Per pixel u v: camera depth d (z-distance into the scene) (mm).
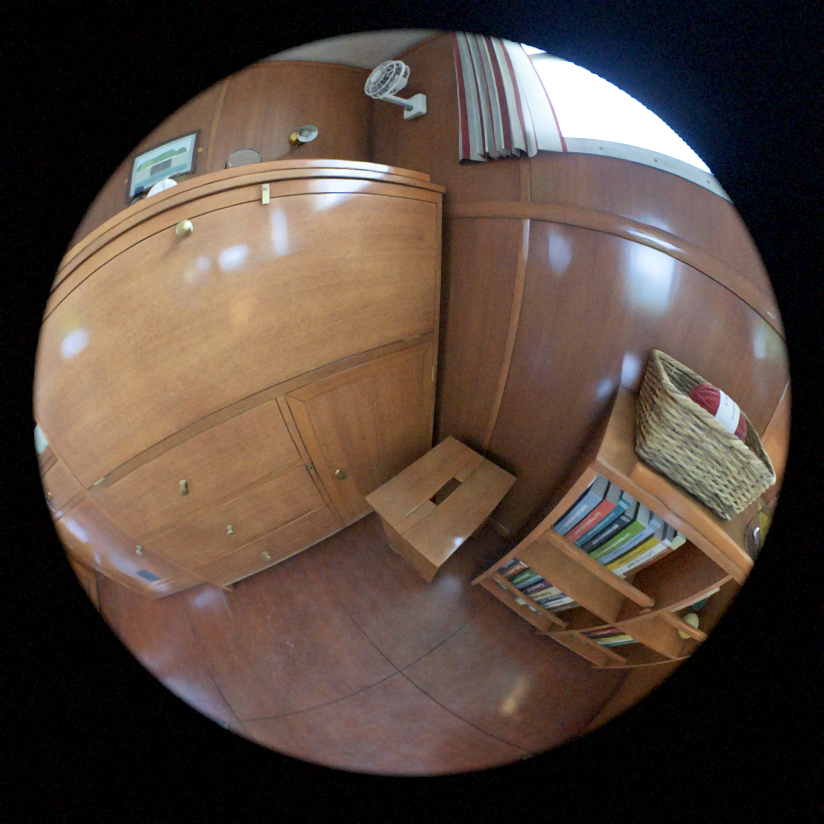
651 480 149
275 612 527
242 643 357
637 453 196
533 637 452
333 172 252
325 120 321
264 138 265
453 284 591
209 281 239
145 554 290
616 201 181
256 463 454
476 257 494
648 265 203
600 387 386
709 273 96
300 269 339
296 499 588
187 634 254
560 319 407
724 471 76
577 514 357
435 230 464
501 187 338
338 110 305
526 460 631
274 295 333
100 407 137
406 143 406
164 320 207
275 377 408
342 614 578
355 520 844
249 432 414
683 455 133
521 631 487
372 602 632
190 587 462
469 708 236
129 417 199
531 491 653
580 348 395
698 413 106
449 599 642
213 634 330
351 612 589
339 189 288
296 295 360
